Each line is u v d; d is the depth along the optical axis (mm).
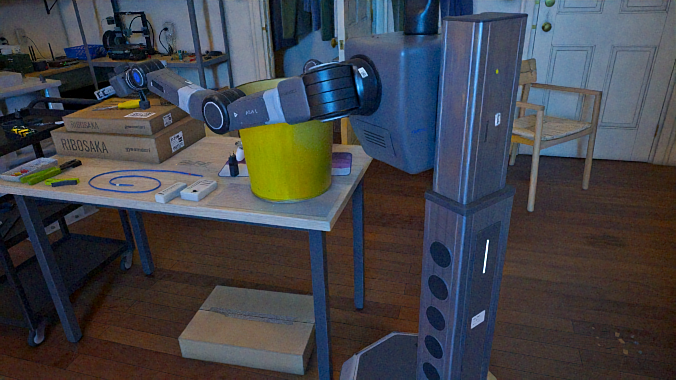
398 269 2288
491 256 1006
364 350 1456
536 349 1777
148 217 2889
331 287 2175
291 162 1283
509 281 2168
